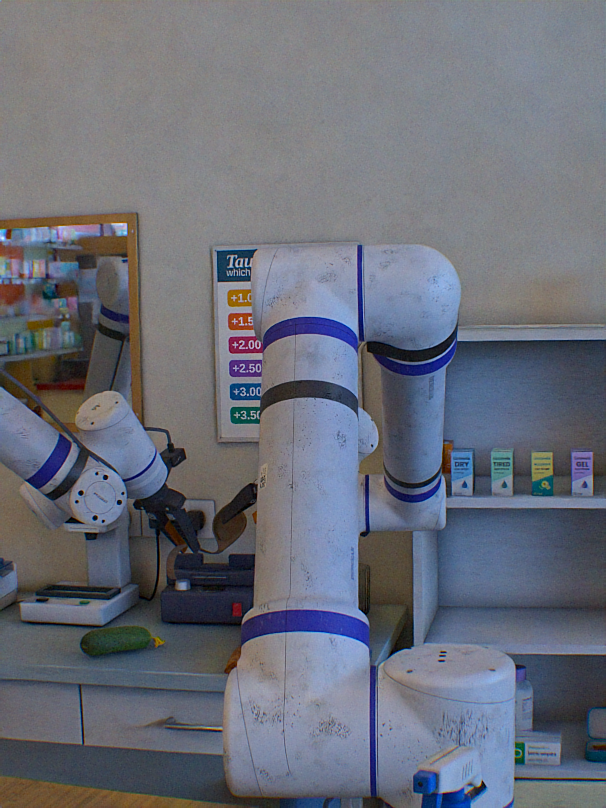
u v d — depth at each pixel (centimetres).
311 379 166.0
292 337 169.5
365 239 269.3
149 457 231.5
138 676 228.8
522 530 266.8
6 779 186.3
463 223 264.9
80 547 288.3
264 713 144.4
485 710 142.4
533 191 261.4
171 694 231.0
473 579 269.7
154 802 177.9
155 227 278.3
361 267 173.3
